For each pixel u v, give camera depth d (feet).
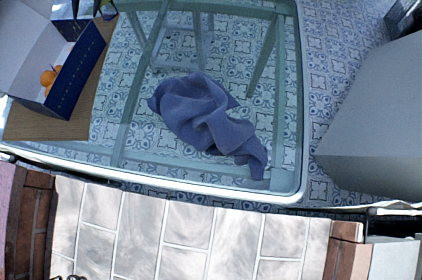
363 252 1.167
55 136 1.896
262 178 1.697
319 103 4.698
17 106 2.011
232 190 1.755
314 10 5.511
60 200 1.679
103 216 1.647
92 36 1.877
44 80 1.649
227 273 1.525
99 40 2.010
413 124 2.243
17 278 1.171
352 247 1.222
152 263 1.551
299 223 1.604
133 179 1.784
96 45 1.994
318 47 5.120
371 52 4.477
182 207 1.662
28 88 1.849
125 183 4.327
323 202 4.144
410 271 1.085
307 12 5.476
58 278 1.493
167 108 1.728
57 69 1.886
